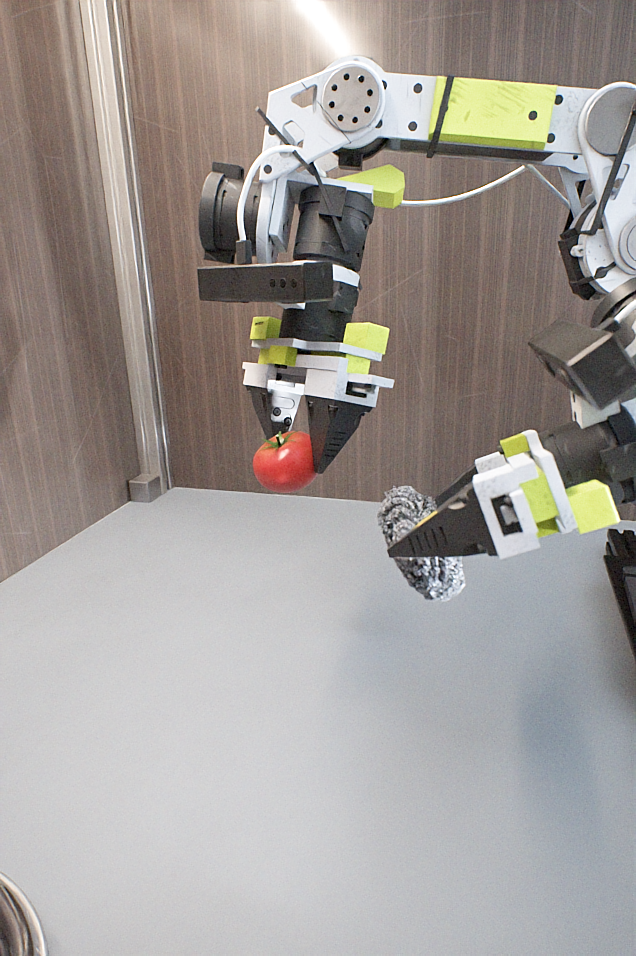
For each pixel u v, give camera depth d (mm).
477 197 807
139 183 925
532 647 599
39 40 769
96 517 939
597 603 672
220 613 678
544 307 825
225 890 374
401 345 895
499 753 471
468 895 366
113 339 953
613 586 635
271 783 451
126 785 453
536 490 321
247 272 453
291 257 900
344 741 488
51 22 787
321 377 466
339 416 466
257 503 995
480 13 744
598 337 304
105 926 355
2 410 749
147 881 381
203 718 519
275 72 829
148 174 921
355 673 570
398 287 871
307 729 502
